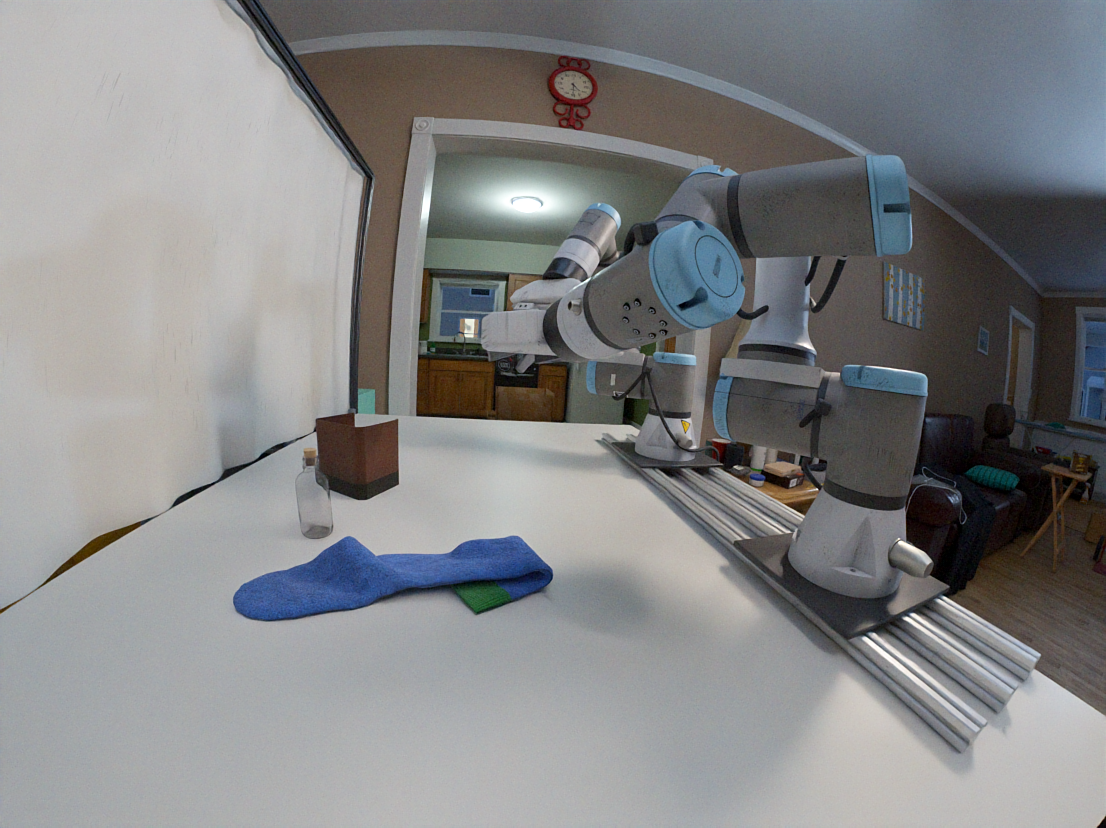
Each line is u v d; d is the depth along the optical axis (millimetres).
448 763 151
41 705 65
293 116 562
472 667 230
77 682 99
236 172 449
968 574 1179
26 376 162
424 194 1608
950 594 1193
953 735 100
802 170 179
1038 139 764
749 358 363
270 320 647
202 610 219
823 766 126
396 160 1553
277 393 700
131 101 206
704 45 1374
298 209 673
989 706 106
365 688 195
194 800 80
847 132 1712
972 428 1851
